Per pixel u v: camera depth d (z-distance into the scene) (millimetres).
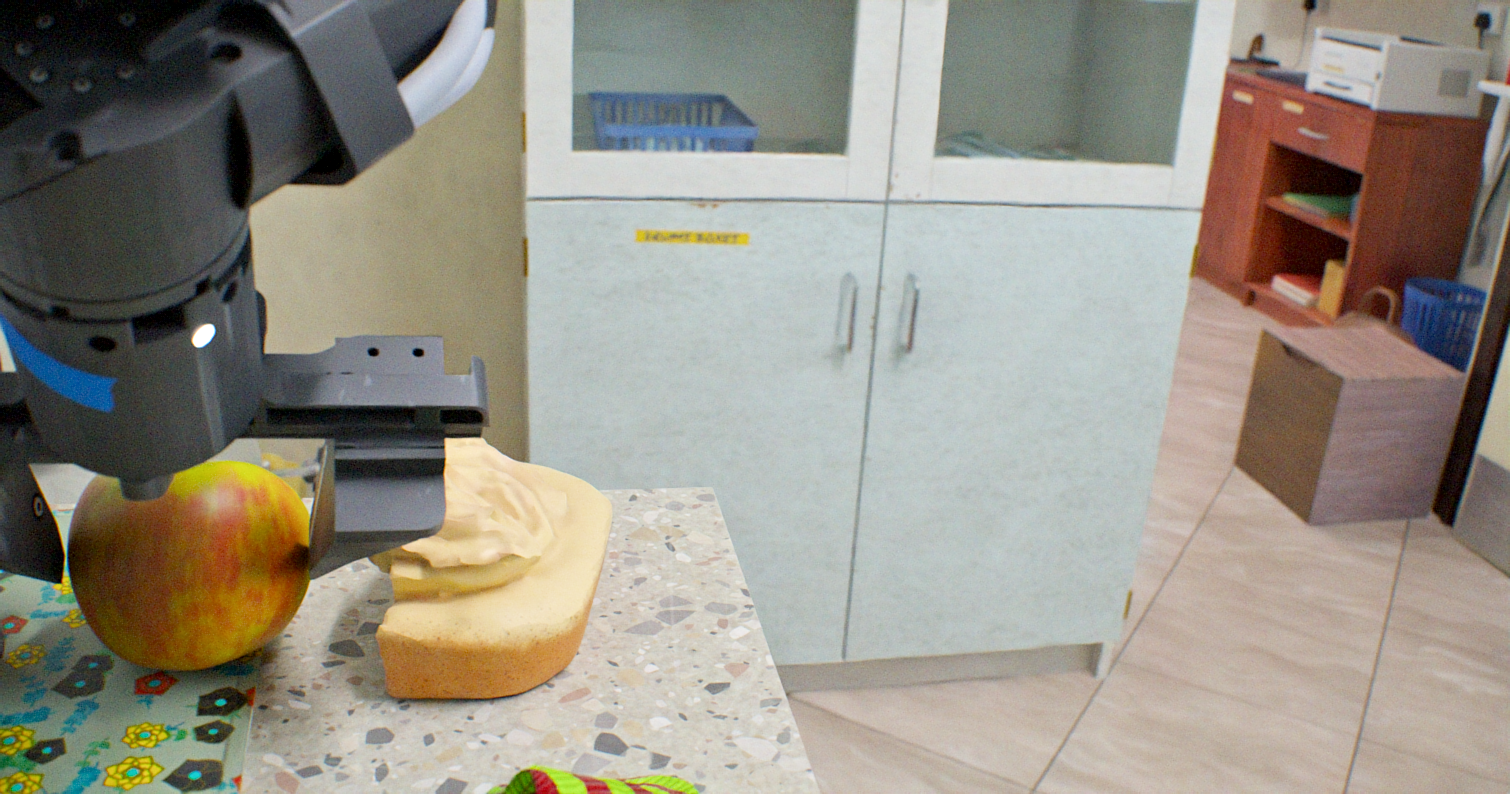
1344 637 2141
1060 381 1739
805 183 1560
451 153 1861
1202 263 4381
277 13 224
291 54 227
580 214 1523
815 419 1691
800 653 1837
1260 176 3922
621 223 1537
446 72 255
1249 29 4682
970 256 1640
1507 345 2352
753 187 1550
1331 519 2563
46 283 224
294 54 227
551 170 1495
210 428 280
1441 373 2487
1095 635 1930
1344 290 3550
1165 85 1731
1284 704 1942
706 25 1836
